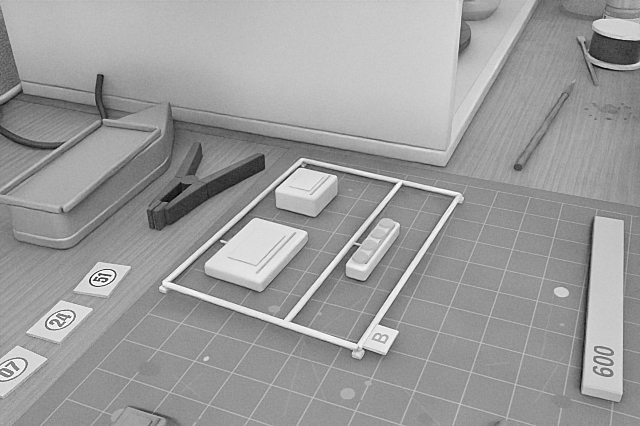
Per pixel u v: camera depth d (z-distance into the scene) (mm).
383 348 319
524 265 379
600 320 331
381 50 453
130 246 407
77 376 316
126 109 566
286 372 315
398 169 472
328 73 477
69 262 395
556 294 357
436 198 439
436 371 314
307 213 422
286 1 462
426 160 481
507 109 557
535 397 300
